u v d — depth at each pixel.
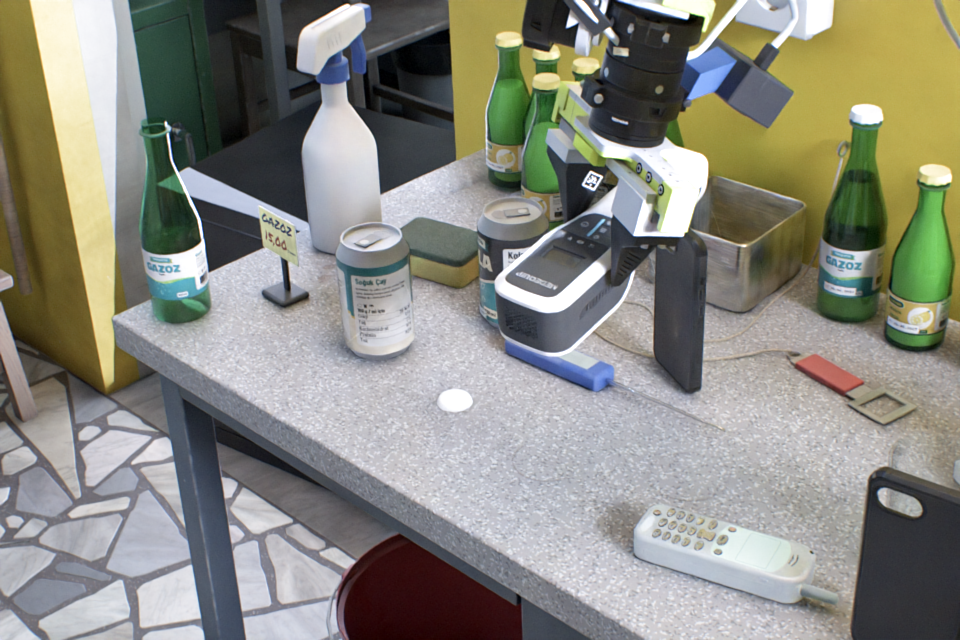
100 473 2.726
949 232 1.438
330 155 1.543
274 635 2.350
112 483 2.699
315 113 2.791
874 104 1.441
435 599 1.910
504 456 1.289
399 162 2.598
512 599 1.255
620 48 1.062
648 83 1.063
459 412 1.347
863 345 1.415
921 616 1.030
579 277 1.115
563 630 1.220
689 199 1.045
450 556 1.296
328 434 1.326
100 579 2.479
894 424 1.306
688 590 1.137
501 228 1.401
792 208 1.511
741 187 1.542
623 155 1.085
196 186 2.549
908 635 1.044
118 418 2.873
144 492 2.673
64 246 2.815
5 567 2.514
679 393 1.359
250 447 2.738
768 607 1.118
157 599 2.432
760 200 1.533
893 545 1.017
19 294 3.050
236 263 1.597
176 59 3.236
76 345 2.951
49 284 2.929
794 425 1.311
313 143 1.550
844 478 1.245
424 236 1.562
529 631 1.255
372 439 1.317
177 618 2.392
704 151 1.615
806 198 1.543
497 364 1.411
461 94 1.856
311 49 1.488
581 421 1.328
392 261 1.371
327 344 1.453
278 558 2.507
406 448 1.304
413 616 1.906
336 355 1.435
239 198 2.504
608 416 1.333
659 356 1.393
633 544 1.184
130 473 2.723
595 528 1.203
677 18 1.043
